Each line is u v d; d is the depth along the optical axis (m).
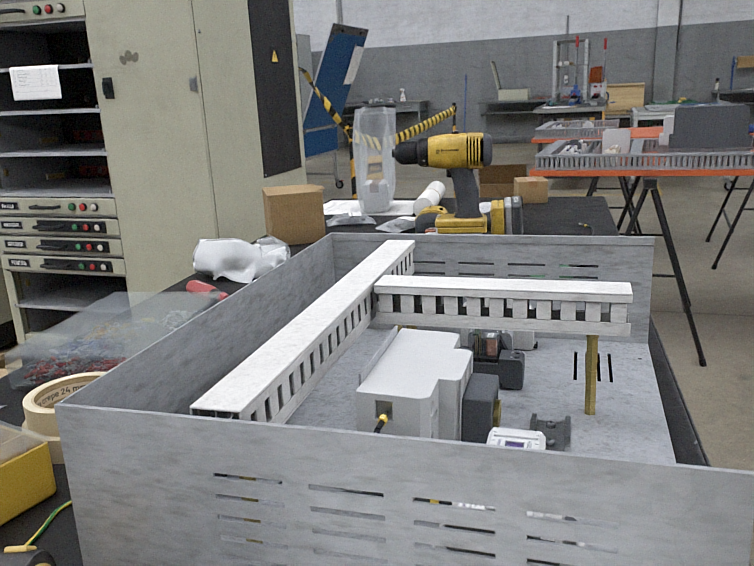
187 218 2.410
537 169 2.889
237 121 2.500
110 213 2.507
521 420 0.642
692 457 0.605
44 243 2.638
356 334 0.629
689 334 3.183
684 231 5.204
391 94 13.373
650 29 11.701
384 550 0.384
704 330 3.223
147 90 2.320
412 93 13.241
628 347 0.800
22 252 2.709
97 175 2.993
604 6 11.821
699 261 4.376
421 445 0.359
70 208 2.543
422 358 0.536
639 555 0.342
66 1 2.324
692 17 11.467
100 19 2.302
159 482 0.416
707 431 2.328
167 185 2.398
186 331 0.559
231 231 2.491
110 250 2.553
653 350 0.839
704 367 2.825
